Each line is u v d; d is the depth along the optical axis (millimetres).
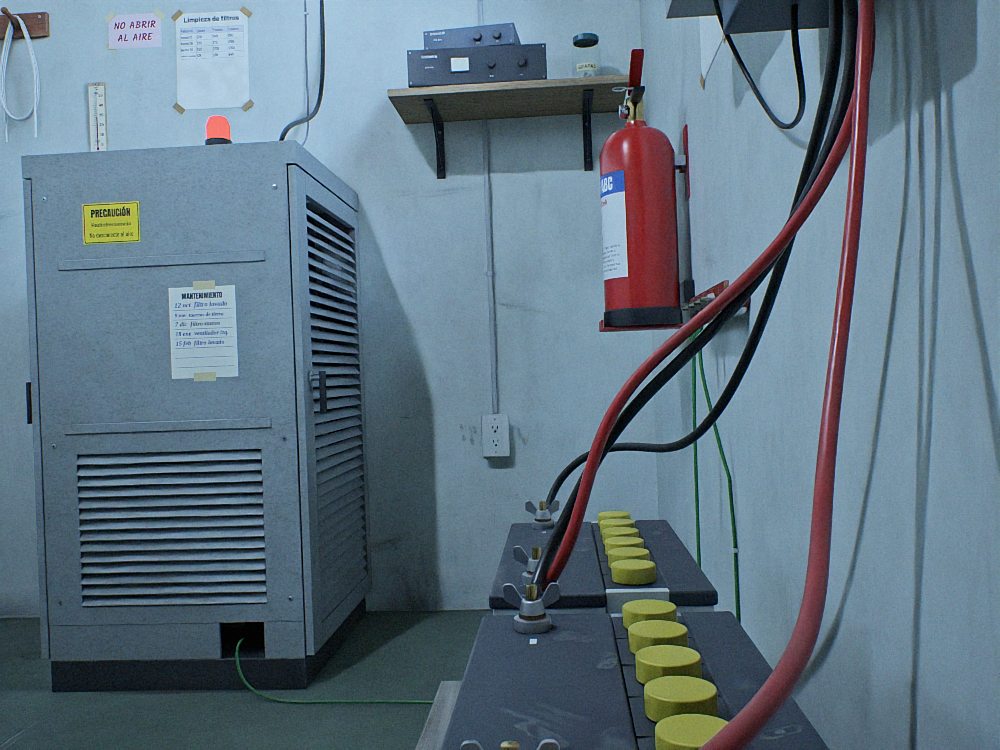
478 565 2538
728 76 1296
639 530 968
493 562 2535
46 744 1689
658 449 942
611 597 702
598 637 584
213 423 1943
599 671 518
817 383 905
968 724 588
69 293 1969
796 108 944
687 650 506
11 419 2638
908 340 665
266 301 1936
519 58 2267
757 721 311
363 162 2557
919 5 623
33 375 1976
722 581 1504
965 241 567
